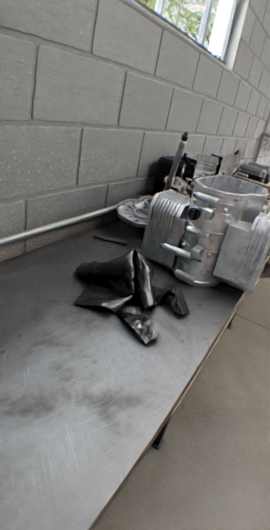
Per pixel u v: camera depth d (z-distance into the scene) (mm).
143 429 520
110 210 1253
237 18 1781
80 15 795
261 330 2627
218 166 1668
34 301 768
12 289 793
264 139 3600
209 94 1741
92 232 1210
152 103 1275
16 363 590
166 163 1431
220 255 941
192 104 1603
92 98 971
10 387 540
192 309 871
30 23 686
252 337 2516
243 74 2116
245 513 1305
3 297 758
